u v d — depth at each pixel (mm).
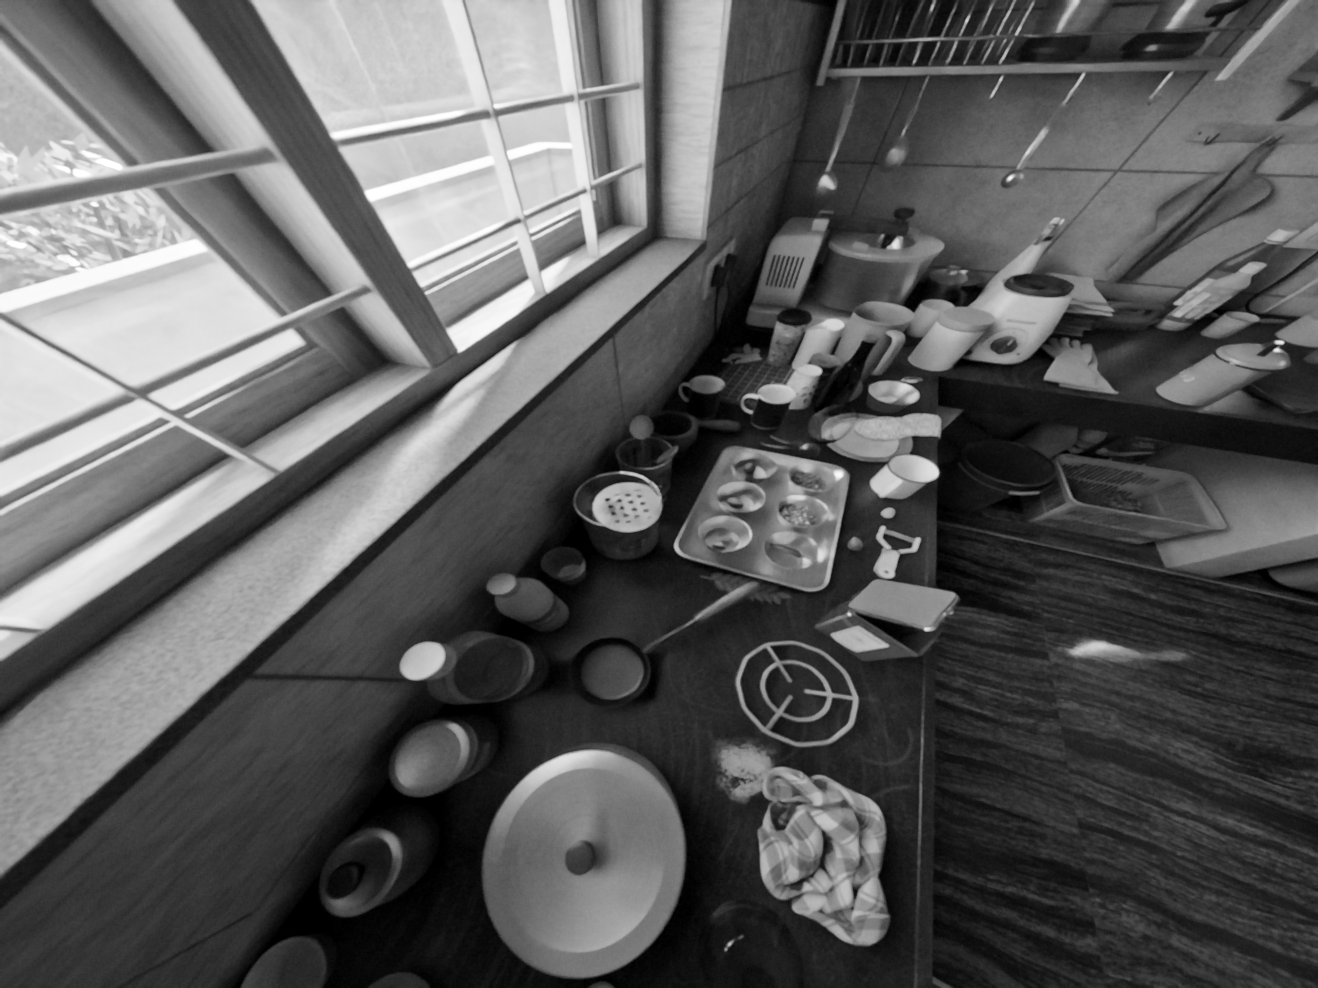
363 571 315
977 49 909
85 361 213
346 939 391
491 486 429
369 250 317
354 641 336
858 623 476
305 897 411
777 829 433
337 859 374
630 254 709
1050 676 1217
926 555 659
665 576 646
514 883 367
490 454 405
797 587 609
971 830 989
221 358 266
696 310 879
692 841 432
